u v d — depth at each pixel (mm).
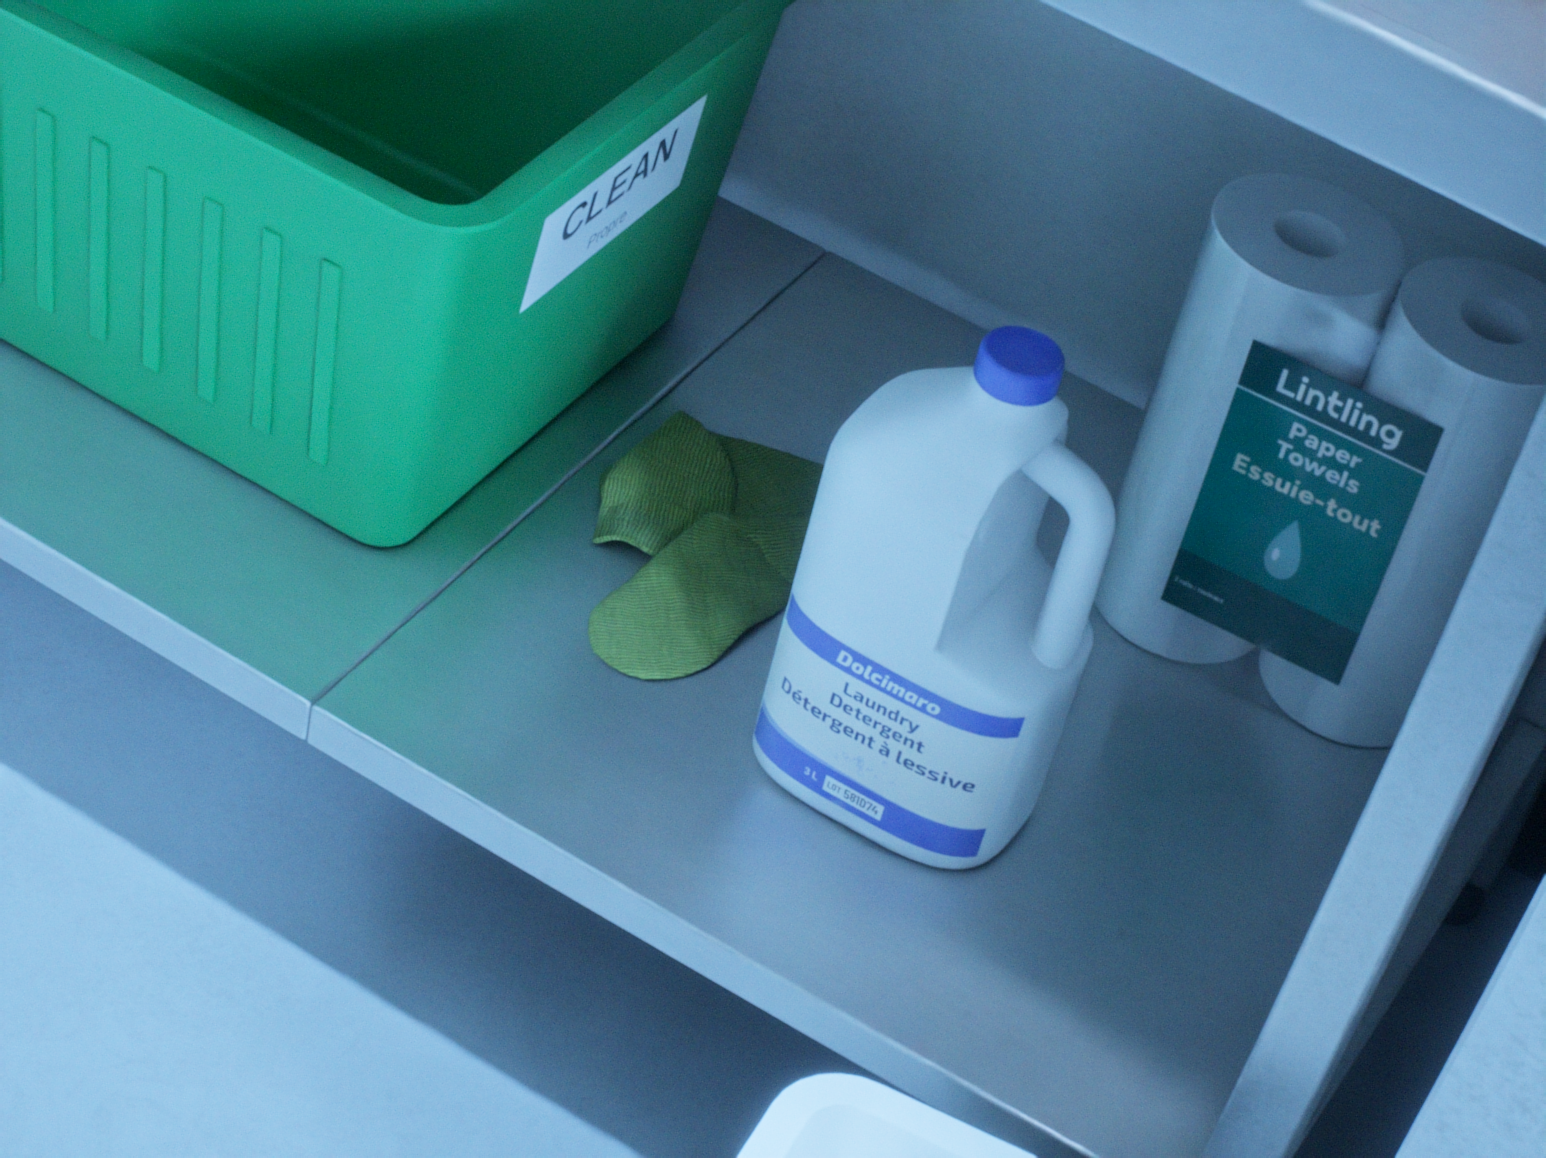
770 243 2193
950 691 1698
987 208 2169
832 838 1788
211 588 1874
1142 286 2128
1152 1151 1646
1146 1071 1687
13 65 1852
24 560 1898
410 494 1883
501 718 1826
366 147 2205
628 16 2050
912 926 1746
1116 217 2113
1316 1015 1507
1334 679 1870
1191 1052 1701
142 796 2072
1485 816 1936
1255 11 1220
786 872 1765
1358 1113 1994
